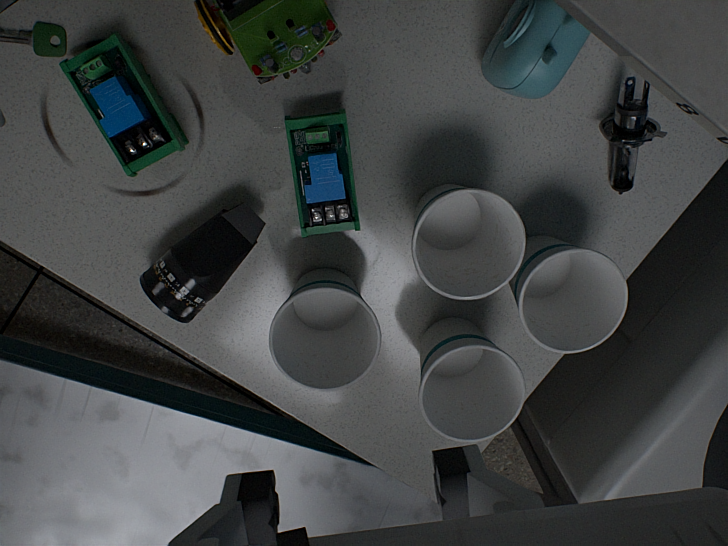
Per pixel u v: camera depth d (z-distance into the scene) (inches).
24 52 19.51
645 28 7.69
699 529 6.33
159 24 19.54
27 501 30.08
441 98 20.62
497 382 21.42
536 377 23.41
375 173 21.11
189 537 7.40
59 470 29.77
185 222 21.16
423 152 21.03
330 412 23.27
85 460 29.71
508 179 21.44
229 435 29.83
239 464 30.25
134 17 19.44
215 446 29.93
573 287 21.84
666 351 22.54
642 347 23.71
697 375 20.97
